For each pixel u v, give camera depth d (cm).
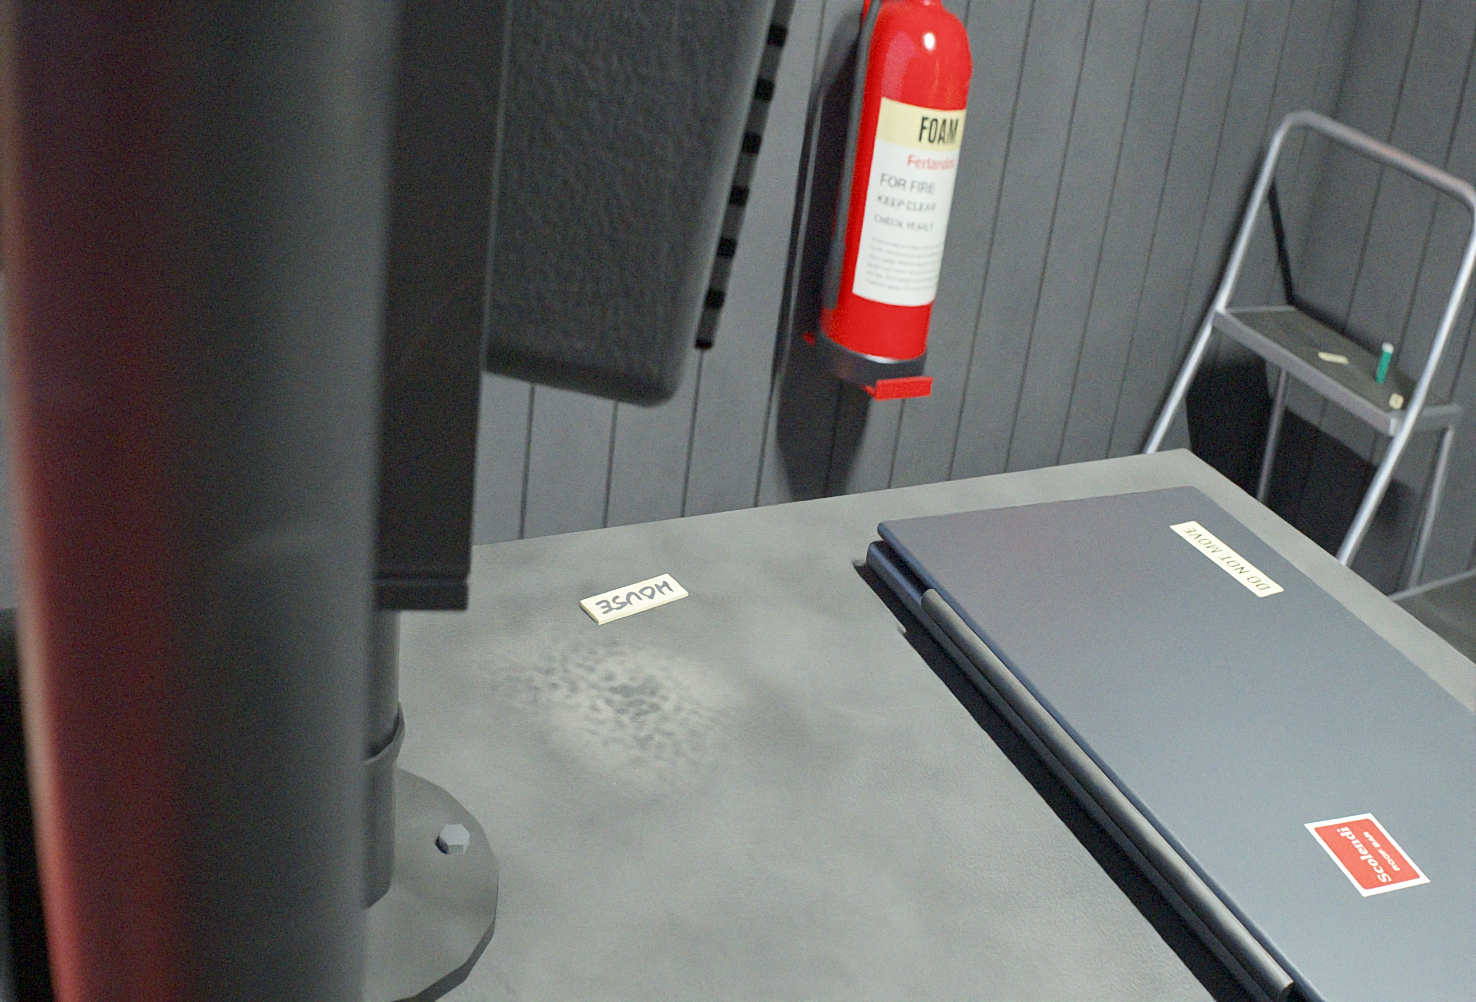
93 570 9.8
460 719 49.0
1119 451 228.6
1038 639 56.2
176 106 8.7
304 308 9.7
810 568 62.5
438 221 22.1
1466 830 49.5
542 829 45.0
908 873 46.3
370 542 11.4
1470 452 210.6
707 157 24.6
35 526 10.0
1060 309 209.0
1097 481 76.3
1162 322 222.9
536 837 44.6
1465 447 211.3
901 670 56.8
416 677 50.6
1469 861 47.8
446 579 24.5
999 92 187.5
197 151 8.8
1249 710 54.3
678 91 24.0
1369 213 224.6
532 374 25.3
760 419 186.1
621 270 24.9
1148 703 53.5
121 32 8.4
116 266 9.0
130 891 10.8
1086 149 200.0
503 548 59.3
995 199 194.1
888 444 200.0
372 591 24.2
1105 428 224.6
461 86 21.5
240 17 8.6
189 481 9.6
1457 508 213.4
